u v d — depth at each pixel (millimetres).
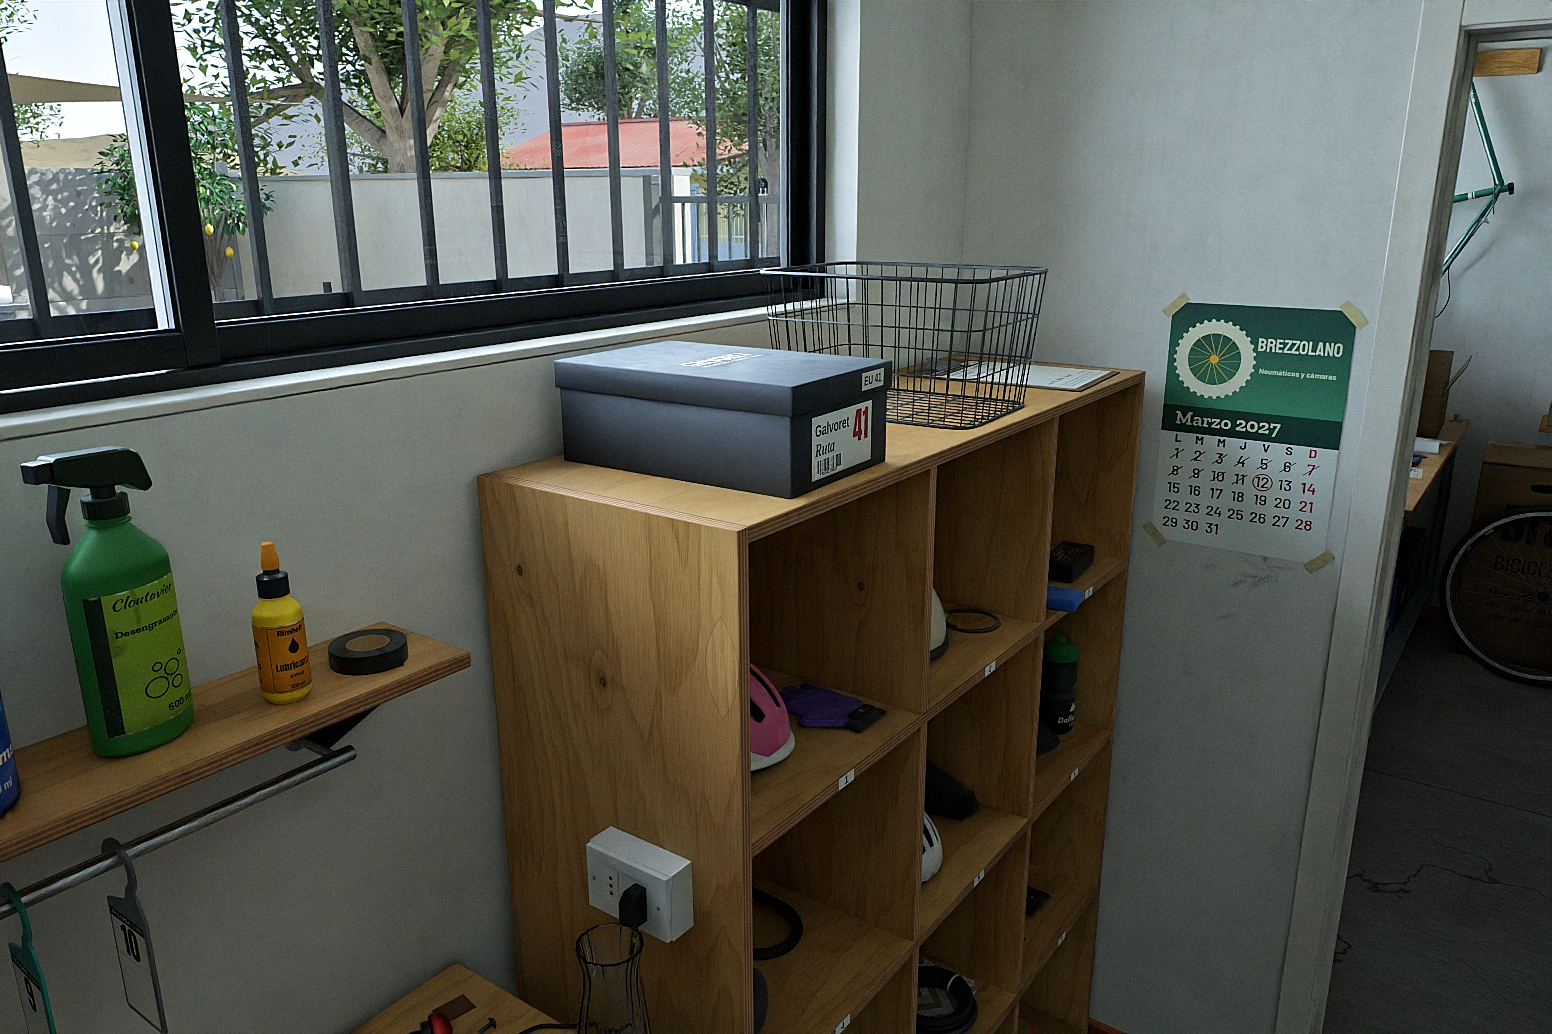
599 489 1225
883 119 1903
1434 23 1675
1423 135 1715
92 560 889
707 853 1203
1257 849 2142
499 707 1363
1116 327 2072
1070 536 2148
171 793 1071
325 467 1149
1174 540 2100
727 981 1232
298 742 1160
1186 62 1899
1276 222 1874
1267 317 1914
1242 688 2088
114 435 977
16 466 919
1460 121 1757
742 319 1678
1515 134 4315
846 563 1496
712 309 1711
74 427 952
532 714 1328
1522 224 4367
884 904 1594
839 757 1368
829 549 1507
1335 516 1925
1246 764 2117
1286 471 1953
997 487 1777
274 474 1104
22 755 940
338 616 1190
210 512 1058
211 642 1079
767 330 1730
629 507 1155
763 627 1609
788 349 1702
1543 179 4296
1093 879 2290
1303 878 2090
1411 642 4640
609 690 1236
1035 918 2191
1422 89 1703
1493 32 1697
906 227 2023
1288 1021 2172
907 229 2027
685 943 1259
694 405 1223
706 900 1222
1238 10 1835
